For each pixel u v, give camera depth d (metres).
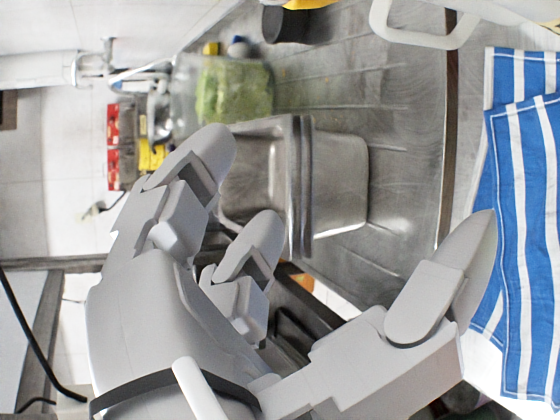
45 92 2.403
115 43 1.380
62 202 2.590
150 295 0.111
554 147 0.297
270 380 0.113
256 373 0.126
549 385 0.293
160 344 0.099
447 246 0.120
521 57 0.319
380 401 0.097
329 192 0.540
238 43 0.944
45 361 0.394
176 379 0.088
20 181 2.446
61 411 0.401
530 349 0.322
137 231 0.142
